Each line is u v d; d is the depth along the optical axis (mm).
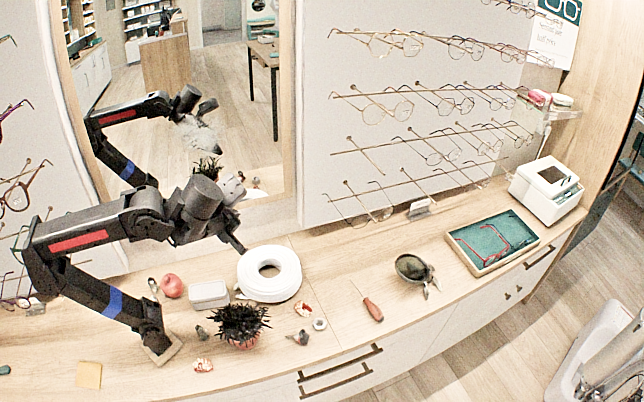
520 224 1029
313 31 594
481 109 926
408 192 1018
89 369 556
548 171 1251
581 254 1881
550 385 1104
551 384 1101
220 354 663
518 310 1564
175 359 636
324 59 643
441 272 876
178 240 481
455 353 1394
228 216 573
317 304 792
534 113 1155
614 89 833
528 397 1133
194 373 616
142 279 807
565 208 1023
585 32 872
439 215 1070
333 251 935
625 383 689
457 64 781
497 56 815
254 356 669
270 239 963
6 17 272
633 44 657
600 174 1012
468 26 714
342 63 664
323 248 943
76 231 378
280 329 730
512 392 1175
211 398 690
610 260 1806
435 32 694
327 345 702
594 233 2062
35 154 467
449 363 1352
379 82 730
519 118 1127
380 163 892
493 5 693
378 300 804
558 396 986
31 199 510
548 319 1486
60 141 487
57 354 561
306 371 771
